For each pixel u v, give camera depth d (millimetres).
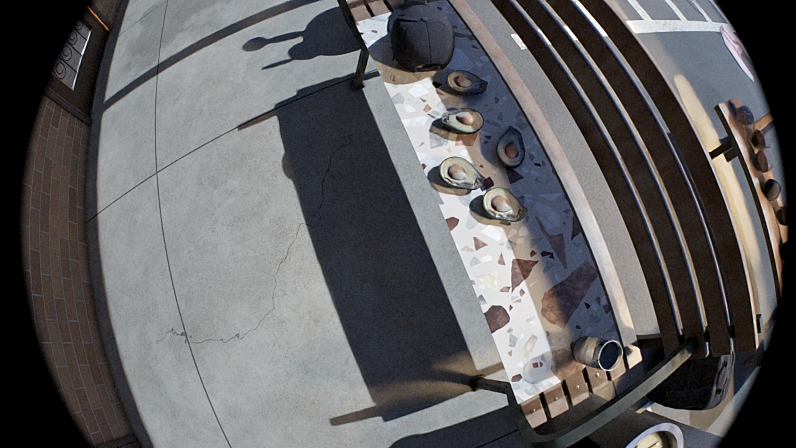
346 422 1067
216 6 1520
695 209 469
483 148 803
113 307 1162
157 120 1356
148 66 1453
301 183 1253
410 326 1137
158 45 1487
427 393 1085
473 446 1034
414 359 1112
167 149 1315
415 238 1199
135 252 1215
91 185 1304
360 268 1182
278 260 1194
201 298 1169
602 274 732
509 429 1043
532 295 728
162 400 1073
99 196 1286
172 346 1127
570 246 748
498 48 870
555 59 693
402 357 1115
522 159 766
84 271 1159
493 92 836
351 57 1371
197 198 1256
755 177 774
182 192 1265
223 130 1318
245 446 1040
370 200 1231
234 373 1107
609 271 732
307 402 1084
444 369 1102
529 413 670
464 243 757
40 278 809
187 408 1070
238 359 1119
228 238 1216
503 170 790
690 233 490
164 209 1252
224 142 1305
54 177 1027
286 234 1214
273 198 1244
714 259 447
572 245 748
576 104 687
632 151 584
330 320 1147
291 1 1479
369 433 1056
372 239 1202
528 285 733
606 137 650
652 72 467
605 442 570
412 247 1193
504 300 728
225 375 1105
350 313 1151
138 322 1148
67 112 1154
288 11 1461
